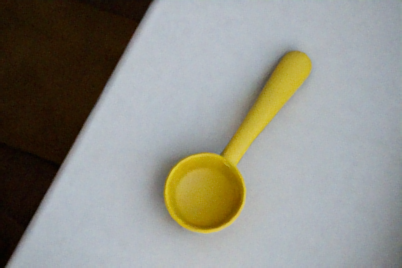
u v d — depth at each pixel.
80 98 1.500
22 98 1.495
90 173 0.482
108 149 0.486
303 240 0.476
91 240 0.474
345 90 0.496
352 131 0.491
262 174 0.484
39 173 1.503
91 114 0.492
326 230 0.477
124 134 0.488
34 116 1.493
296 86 0.487
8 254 1.251
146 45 0.501
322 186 0.483
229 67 0.498
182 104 0.493
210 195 0.478
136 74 0.496
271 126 0.491
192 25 0.504
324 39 0.503
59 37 1.523
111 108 0.491
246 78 0.497
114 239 0.474
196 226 0.469
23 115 1.494
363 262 0.473
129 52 0.500
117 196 0.480
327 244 0.475
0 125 1.497
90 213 0.477
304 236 0.476
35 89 1.499
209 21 0.505
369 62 0.500
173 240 0.475
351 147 0.488
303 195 0.482
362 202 0.481
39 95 1.497
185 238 0.475
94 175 0.482
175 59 0.499
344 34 0.504
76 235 0.474
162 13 0.505
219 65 0.499
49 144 1.491
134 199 0.479
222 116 0.491
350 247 0.475
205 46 0.501
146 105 0.492
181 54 0.500
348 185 0.483
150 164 0.484
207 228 0.465
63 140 1.489
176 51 0.500
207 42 0.502
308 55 0.501
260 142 0.488
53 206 0.478
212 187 0.479
